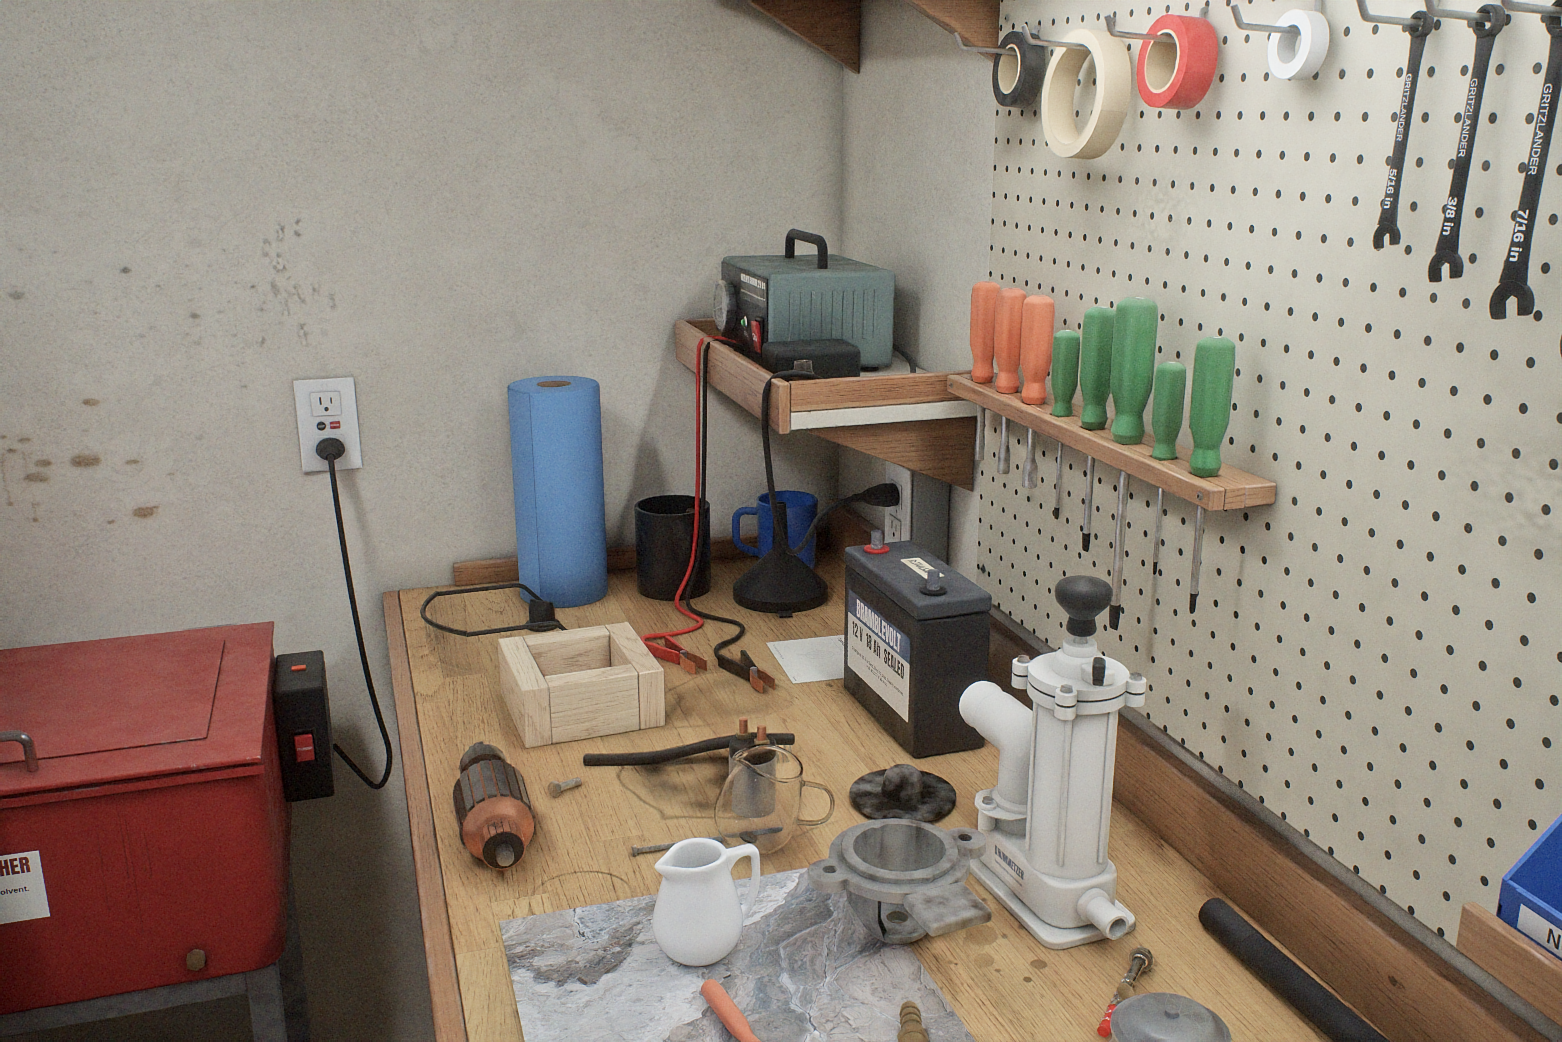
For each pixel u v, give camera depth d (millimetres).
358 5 1563
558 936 1022
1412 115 812
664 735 1351
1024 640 1403
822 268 1552
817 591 1697
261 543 1695
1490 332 771
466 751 1217
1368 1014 929
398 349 1681
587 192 1699
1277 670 981
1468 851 822
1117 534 1100
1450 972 866
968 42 1327
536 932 1027
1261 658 997
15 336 1549
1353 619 900
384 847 1855
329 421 1674
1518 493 763
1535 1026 816
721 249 1771
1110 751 991
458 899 1073
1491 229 764
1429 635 837
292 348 1643
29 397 1570
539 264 1705
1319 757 945
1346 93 863
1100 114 1073
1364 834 909
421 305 1675
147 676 1491
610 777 1267
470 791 1127
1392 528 858
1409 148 817
